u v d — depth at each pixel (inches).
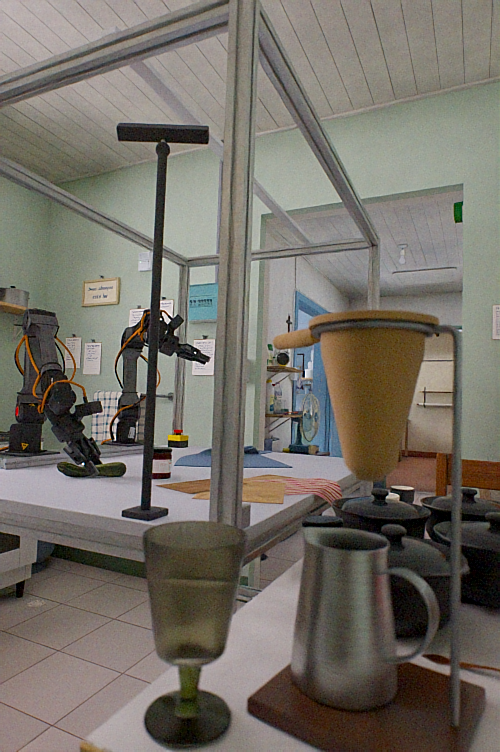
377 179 91.23
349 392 16.04
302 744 14.47
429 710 15.46
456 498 15.09
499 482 59.45
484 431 80.28
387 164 90.60
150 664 72.75
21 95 41.40
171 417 107.82
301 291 184.79
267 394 148.25
